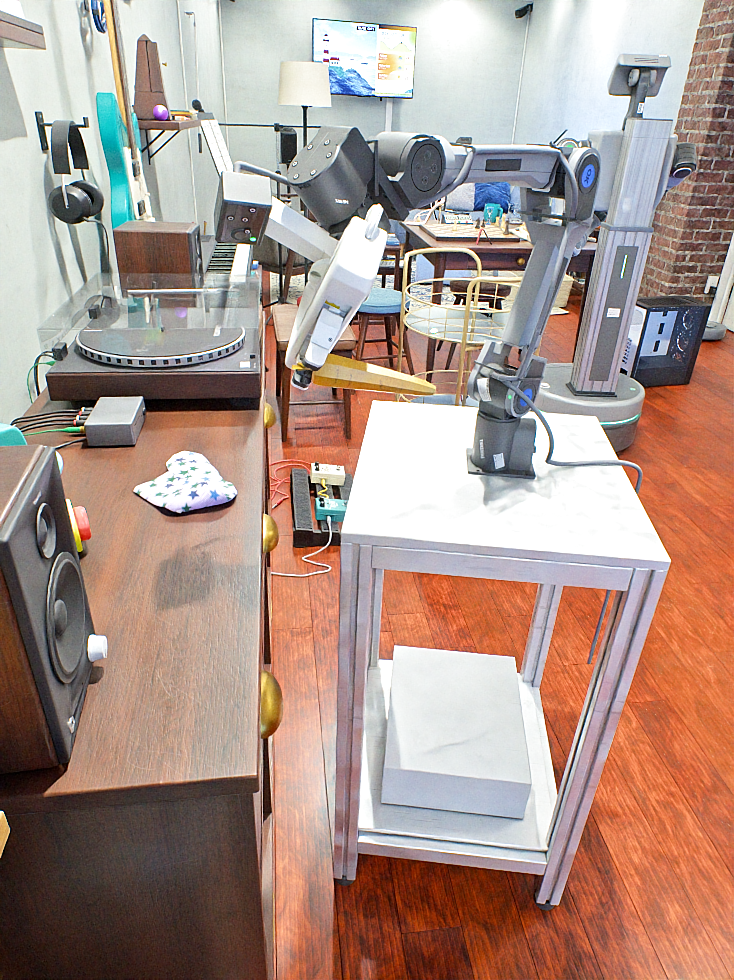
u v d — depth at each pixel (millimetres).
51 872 551
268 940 923
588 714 950
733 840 1311
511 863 1125
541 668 1436
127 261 1463
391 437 1072
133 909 592
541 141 6768
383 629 1812
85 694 571
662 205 4581
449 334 1833
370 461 995
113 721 557
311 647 1740
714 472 2721
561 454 1041
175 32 3399
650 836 1312
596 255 2534
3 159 1150
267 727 699
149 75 1946
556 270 825
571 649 1771
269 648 1365
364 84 6903
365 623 892
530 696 1425
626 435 2762
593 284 2553
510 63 7154
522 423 953
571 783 1010
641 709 1597
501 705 1270
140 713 565
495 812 1170
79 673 555
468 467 979
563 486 949
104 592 704
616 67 2355
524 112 7192
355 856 1157
